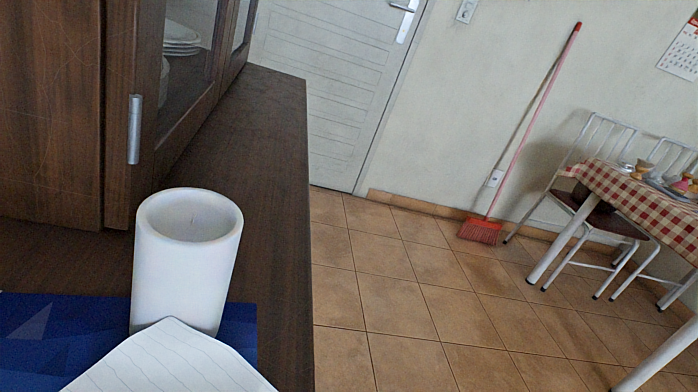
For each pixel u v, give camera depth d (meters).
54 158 0.215
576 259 2.472
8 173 0.217
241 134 0.457
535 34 1.843
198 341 0.182
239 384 0.187
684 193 1.538
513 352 1.489
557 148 2.206
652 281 2.419
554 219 2.499
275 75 0.768
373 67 1.845
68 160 0.217
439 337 1.427
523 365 1.443
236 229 0.169
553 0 1.768
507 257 2.178
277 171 0.403
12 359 0.165
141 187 0.256
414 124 2.028
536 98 2.023
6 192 0.223
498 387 1.308
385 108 1.964
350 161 2.107
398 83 1.894
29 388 0.158
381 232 1.961
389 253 1.814
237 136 0.448
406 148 2.100
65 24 0.181
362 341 1.289
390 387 1.166
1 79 0.190
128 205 0.239
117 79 0.198
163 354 0.180
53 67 0.190
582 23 1.819
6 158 0.212
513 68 1.922
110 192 0.232
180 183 0.325
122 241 0.246
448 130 2.069
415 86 1.917
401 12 1.727
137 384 0.172
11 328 0.176
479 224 2.169
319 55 1.786
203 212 0.180
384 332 1.358
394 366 1.241
